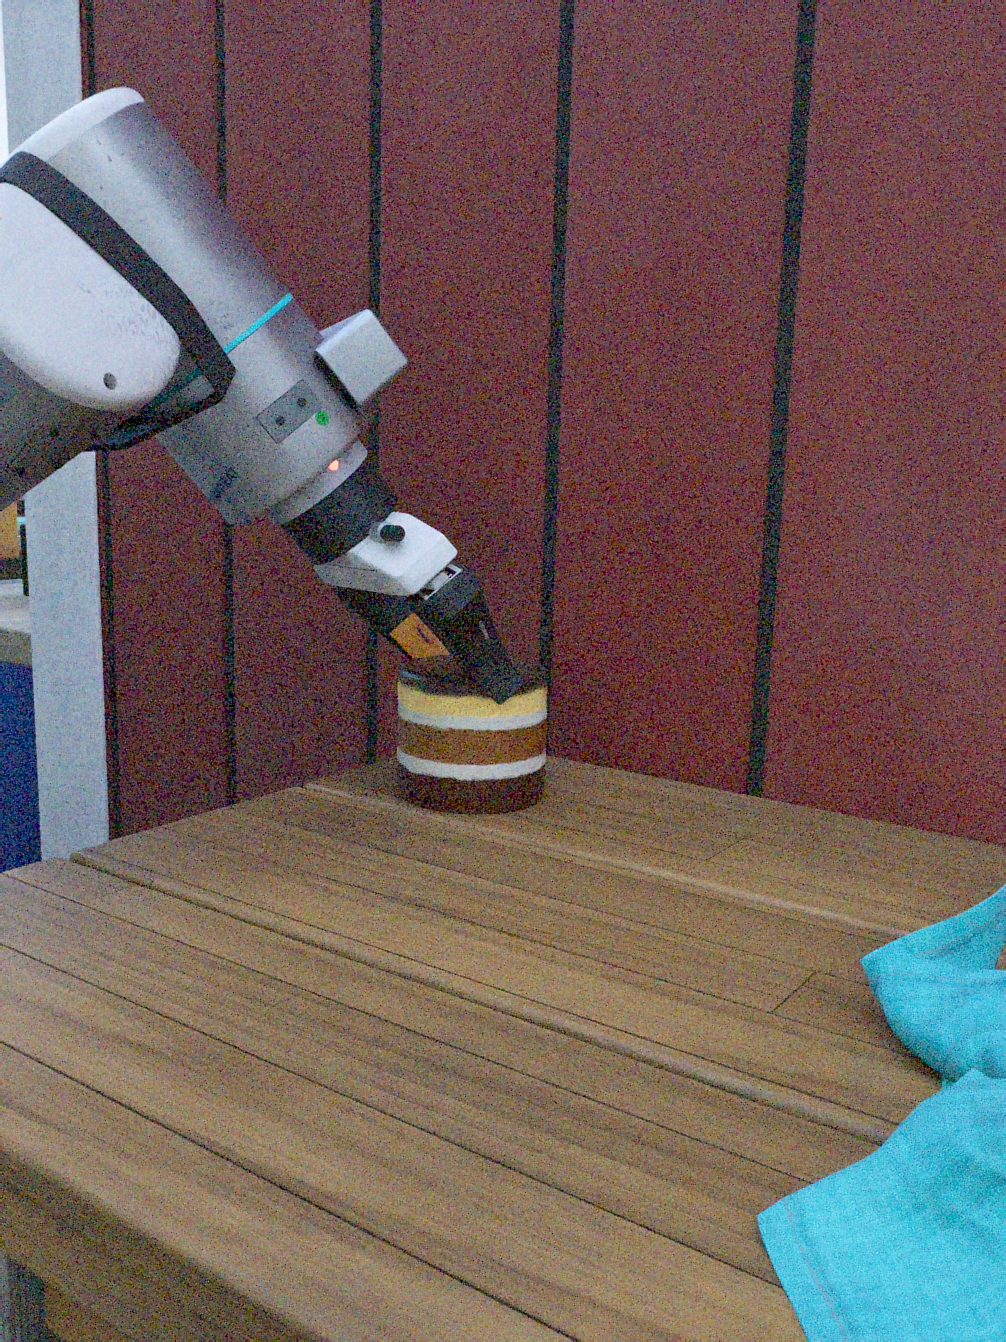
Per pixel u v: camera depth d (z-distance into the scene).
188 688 1.001
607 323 0.729
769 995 0.447
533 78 0.736
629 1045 0.408
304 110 0.843
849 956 0.484
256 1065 0.386
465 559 0.816
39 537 1.082
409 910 0.519
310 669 0.916
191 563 0.978
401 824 0.637
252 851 0.588
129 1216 0.312
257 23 0.857
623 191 0.711
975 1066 0.364
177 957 0.465
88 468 1.028
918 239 0.619
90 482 1.029
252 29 0.861
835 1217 0.306
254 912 0.513
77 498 1.043
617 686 0.760
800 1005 0.439
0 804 2.649
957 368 0.617
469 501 0.808
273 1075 0.381
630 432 0.730
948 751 0.646
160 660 1.017
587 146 0.721
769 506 0.687
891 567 0.650
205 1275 0.294
